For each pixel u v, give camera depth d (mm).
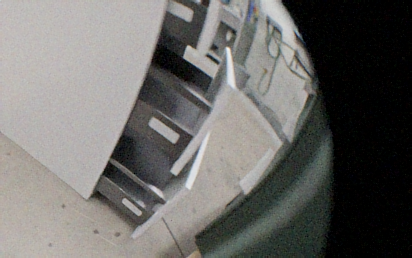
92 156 615
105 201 755
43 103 642
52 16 419
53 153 757
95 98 487
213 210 701
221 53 1782
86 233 691
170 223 689
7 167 849
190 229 667
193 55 1768
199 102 304
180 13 226
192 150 355
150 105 404
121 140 842
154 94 560
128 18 299
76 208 744
